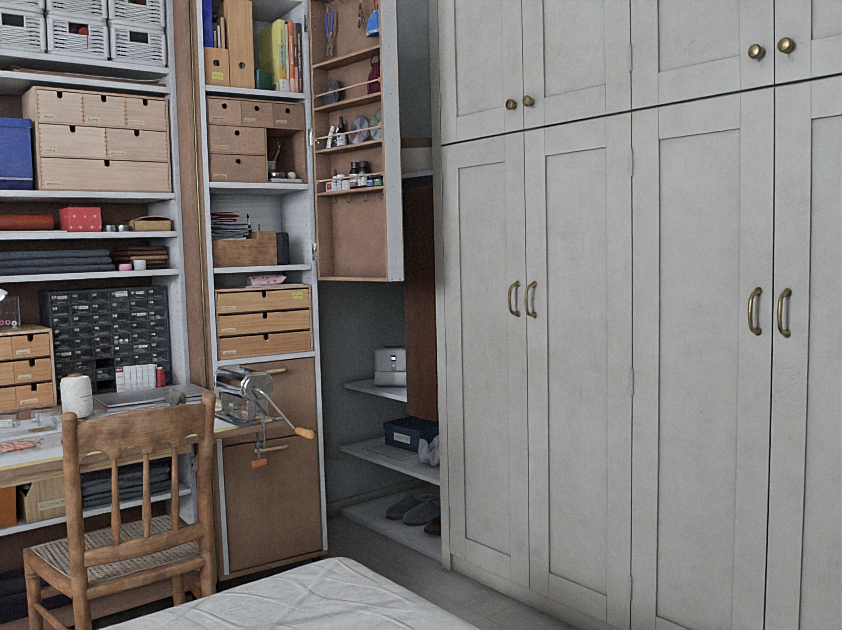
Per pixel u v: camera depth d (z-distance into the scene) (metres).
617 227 2.137
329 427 3.423
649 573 2.137
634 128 2.067
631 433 2.154
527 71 2.355
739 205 1.856
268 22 2.858
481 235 2.586
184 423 1.746
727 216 1.883
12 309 2.475
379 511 3.427
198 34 2.446
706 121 1.899
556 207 2.317
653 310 2.065
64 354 2.438
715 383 1.944
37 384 2.281
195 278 2.490
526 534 2.513
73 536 1.647
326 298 3.377
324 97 2.668
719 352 1.929
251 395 1.986
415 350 2.920
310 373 2.745
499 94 2.468
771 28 1.748
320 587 1.626
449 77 2.639
